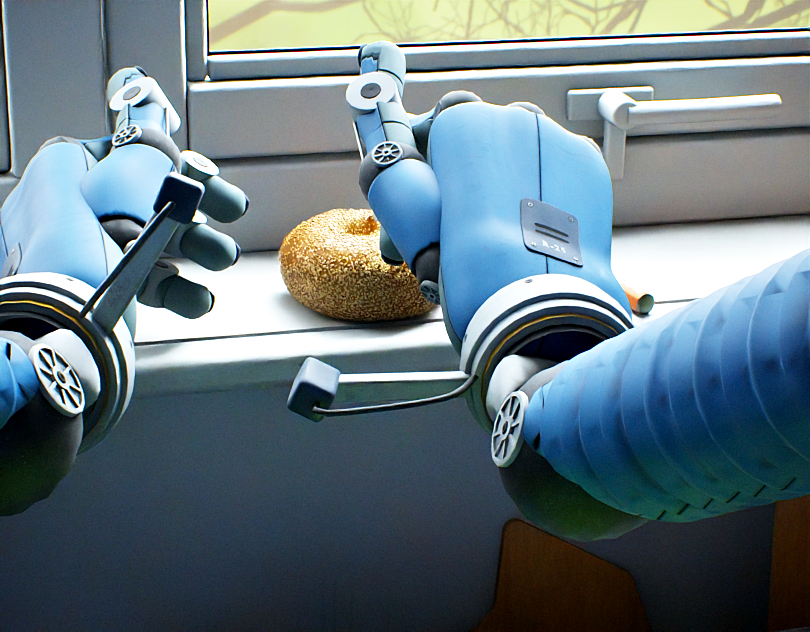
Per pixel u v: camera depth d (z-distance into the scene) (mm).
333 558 1164
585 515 777
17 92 1157
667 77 1281
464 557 1189
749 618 1268
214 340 1083
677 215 1312
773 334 595
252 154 1221
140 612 1141
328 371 823
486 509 1181
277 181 1223
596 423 717
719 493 669
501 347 850
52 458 752
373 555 1171
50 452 749
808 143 1319
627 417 685
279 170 1221
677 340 657
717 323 637
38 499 762
